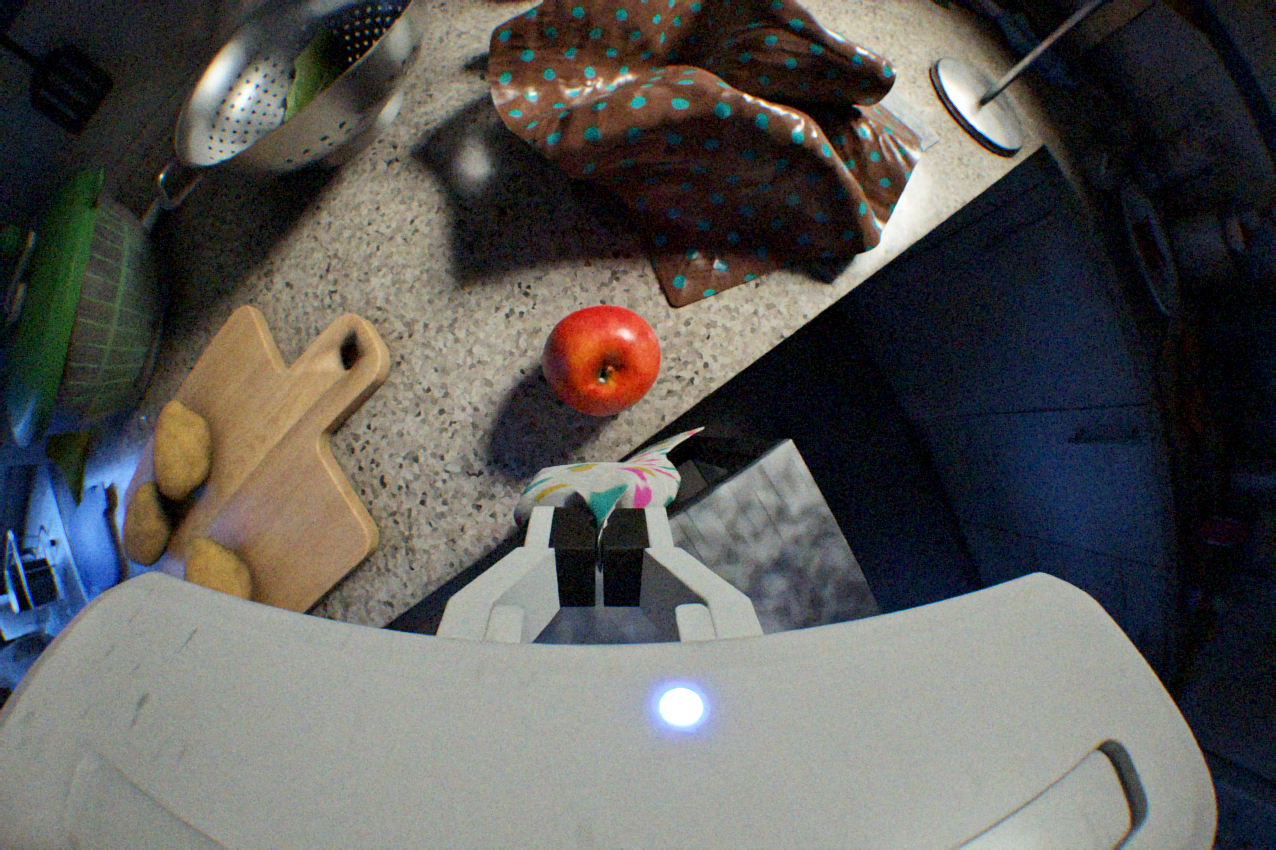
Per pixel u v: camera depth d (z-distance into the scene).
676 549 0.084
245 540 0.244
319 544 0.249
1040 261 0.471
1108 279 0.342
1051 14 0.315
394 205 0.273
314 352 0.251
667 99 0.195
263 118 0.228
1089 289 0.405
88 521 0.226
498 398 0.276
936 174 0.303
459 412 0.275
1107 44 0.273
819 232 0.266
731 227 0.276
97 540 0.227
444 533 0.272
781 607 0.439
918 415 1.061
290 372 0.250
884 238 0.296
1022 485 0.777
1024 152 0.316
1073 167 0.325
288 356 0.266
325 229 0.269
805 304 0.290
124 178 0.195
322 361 0.252
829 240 0.268
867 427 1.226
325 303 0.269
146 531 0.203
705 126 0.202
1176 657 0.347
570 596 0.089
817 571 0.443
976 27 0.322
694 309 0.285
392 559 0.269
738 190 0.251
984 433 0.835
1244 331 0.228
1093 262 0.375
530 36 0.206
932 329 0.825
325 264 0.269
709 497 0.436
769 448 0.462
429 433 0.273
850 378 1.225
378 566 0.269
